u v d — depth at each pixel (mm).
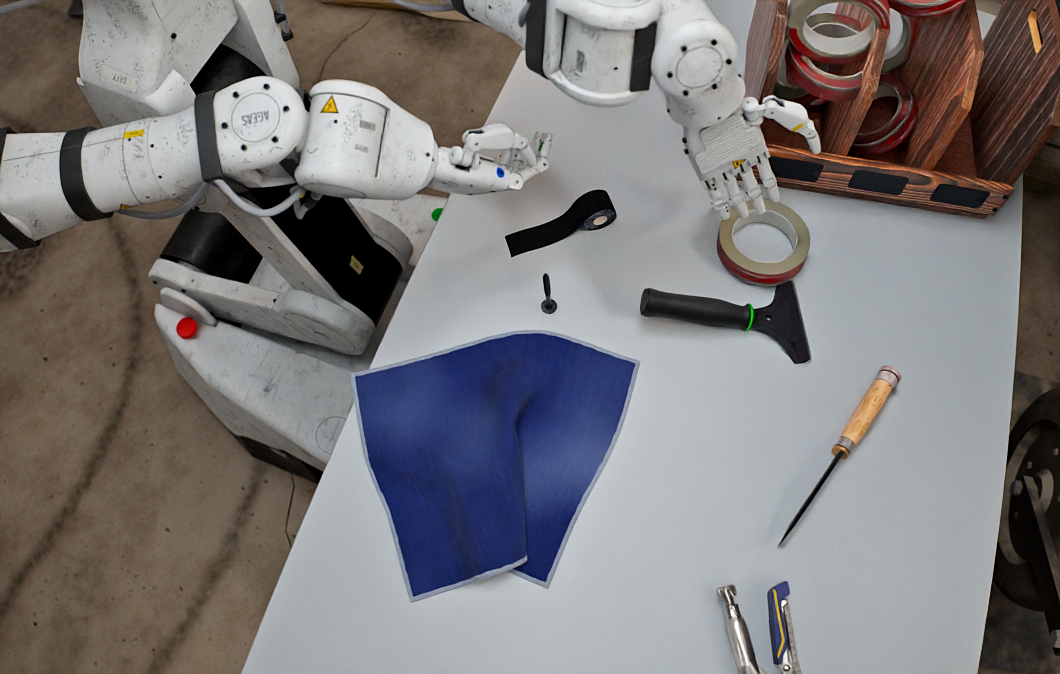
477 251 935
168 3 669
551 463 814
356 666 703
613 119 1038
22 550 1432
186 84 728
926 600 754
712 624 741
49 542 1448
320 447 1233
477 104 2061
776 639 711
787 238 960
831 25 876
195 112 642
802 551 779
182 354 1311
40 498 1493
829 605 752
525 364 852
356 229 1150
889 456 831
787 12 795
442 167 752
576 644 727
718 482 812
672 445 831
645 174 998
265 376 1286
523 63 1081
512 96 1051
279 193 968
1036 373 1744
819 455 830
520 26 675
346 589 740
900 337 901
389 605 735
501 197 973
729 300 917
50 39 2157
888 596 756
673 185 991
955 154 1021
